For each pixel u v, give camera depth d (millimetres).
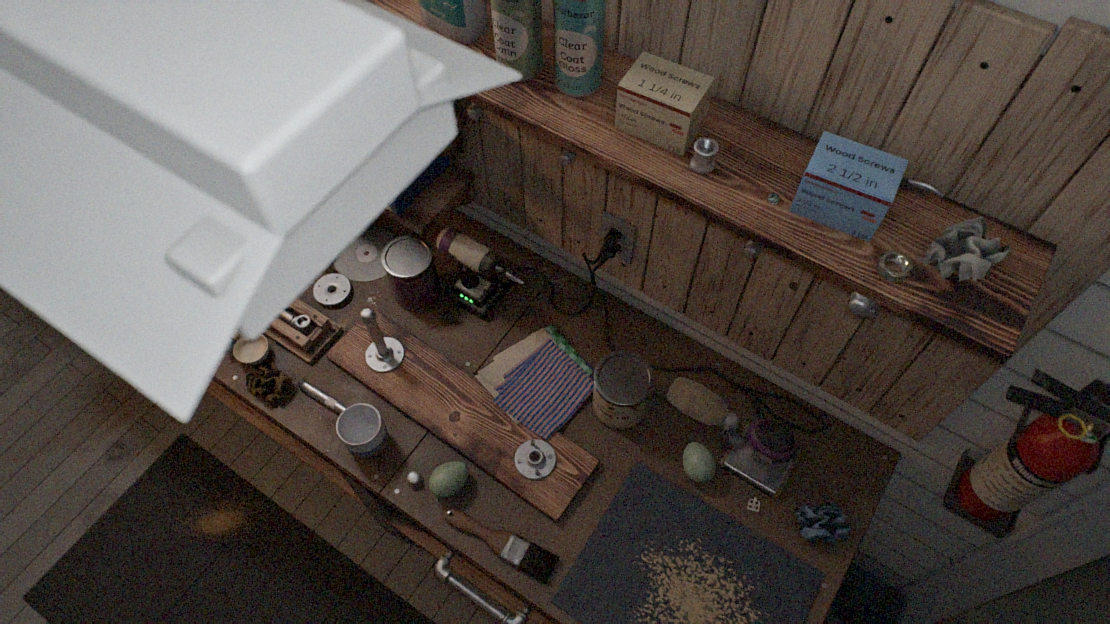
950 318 860
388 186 284
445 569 1446
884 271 878
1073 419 1034
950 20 789
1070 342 1034
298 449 2173
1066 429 1064
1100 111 771
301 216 236
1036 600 2153
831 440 1473
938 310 865
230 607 2160
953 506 1286
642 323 1609
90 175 257
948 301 871
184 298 241
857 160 881
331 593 2177
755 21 923
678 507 1405
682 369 1548
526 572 1347
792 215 936
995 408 1219
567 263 1668
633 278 1519
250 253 236
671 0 971
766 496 1418
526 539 1368
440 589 2184
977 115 848
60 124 263
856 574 1893
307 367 1564
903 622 2026
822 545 1372
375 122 245
